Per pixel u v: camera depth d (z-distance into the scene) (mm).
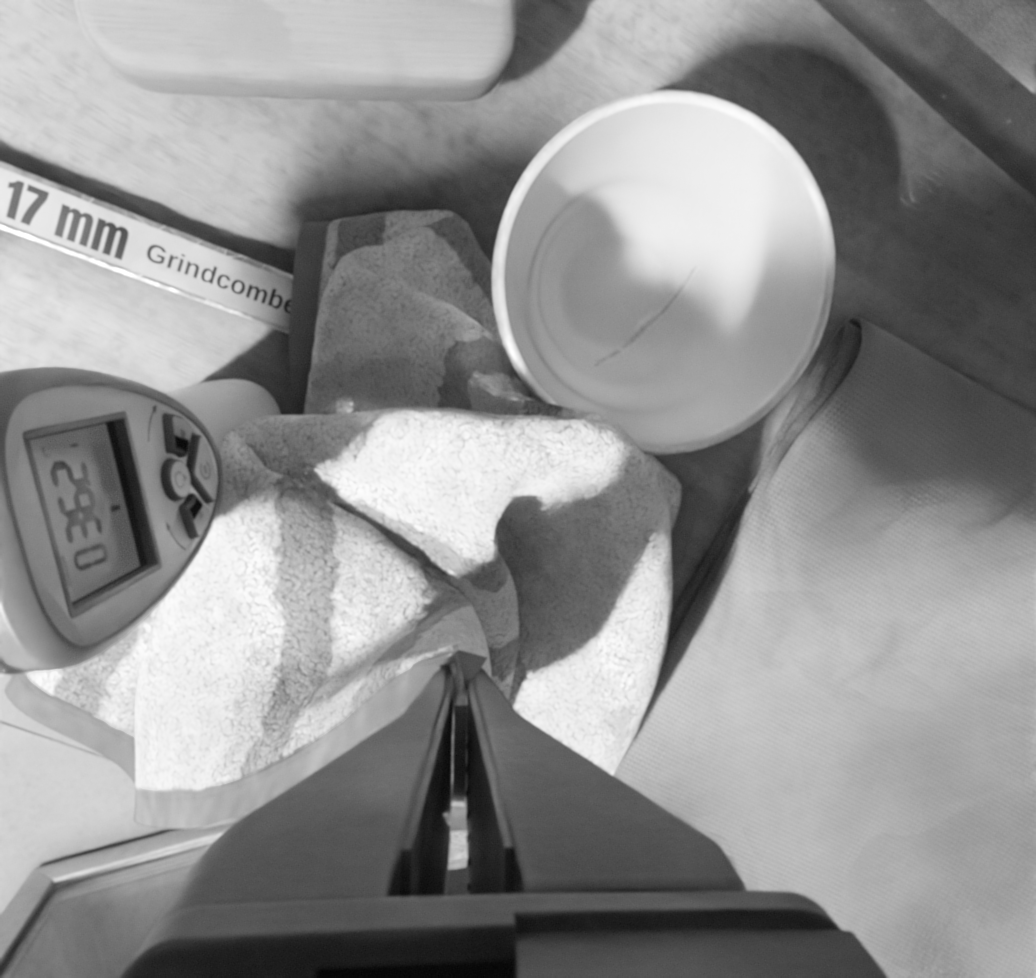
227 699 190
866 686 293
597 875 82
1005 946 312
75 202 231
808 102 259
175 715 192
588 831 91
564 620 227
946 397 266
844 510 278
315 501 191
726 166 211
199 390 207
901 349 264
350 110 242
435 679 147
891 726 297
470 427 179
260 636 193
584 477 192
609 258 251
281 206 245
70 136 235
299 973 73
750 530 275
